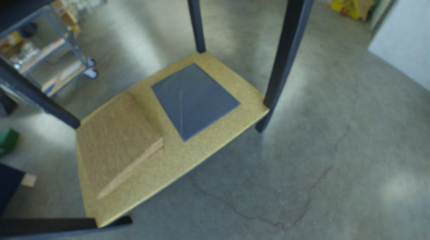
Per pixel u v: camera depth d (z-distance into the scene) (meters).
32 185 0.623
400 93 0.930
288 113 0.885
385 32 1.083
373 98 0.913
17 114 1.149
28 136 0.906
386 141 0.691
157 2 3.088
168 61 1.287
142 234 0.538
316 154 0.719
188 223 0.577
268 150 0.761
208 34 1.550
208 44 1.409
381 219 0.449
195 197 0.648
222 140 0.539
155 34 1.716
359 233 0.444
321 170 0.665
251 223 0.563
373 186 0.557
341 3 2.237
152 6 2.862
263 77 1.080
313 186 0.625
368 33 1.758
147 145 0.480
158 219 0.585
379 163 0.621
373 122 0.787
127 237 0.523
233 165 0.730
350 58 1.244
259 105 0.619
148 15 2.381
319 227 0.507
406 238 0.356
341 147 0.721
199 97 0.663
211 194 0.653
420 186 0.475
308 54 1.261
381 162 0.622
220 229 0.557
